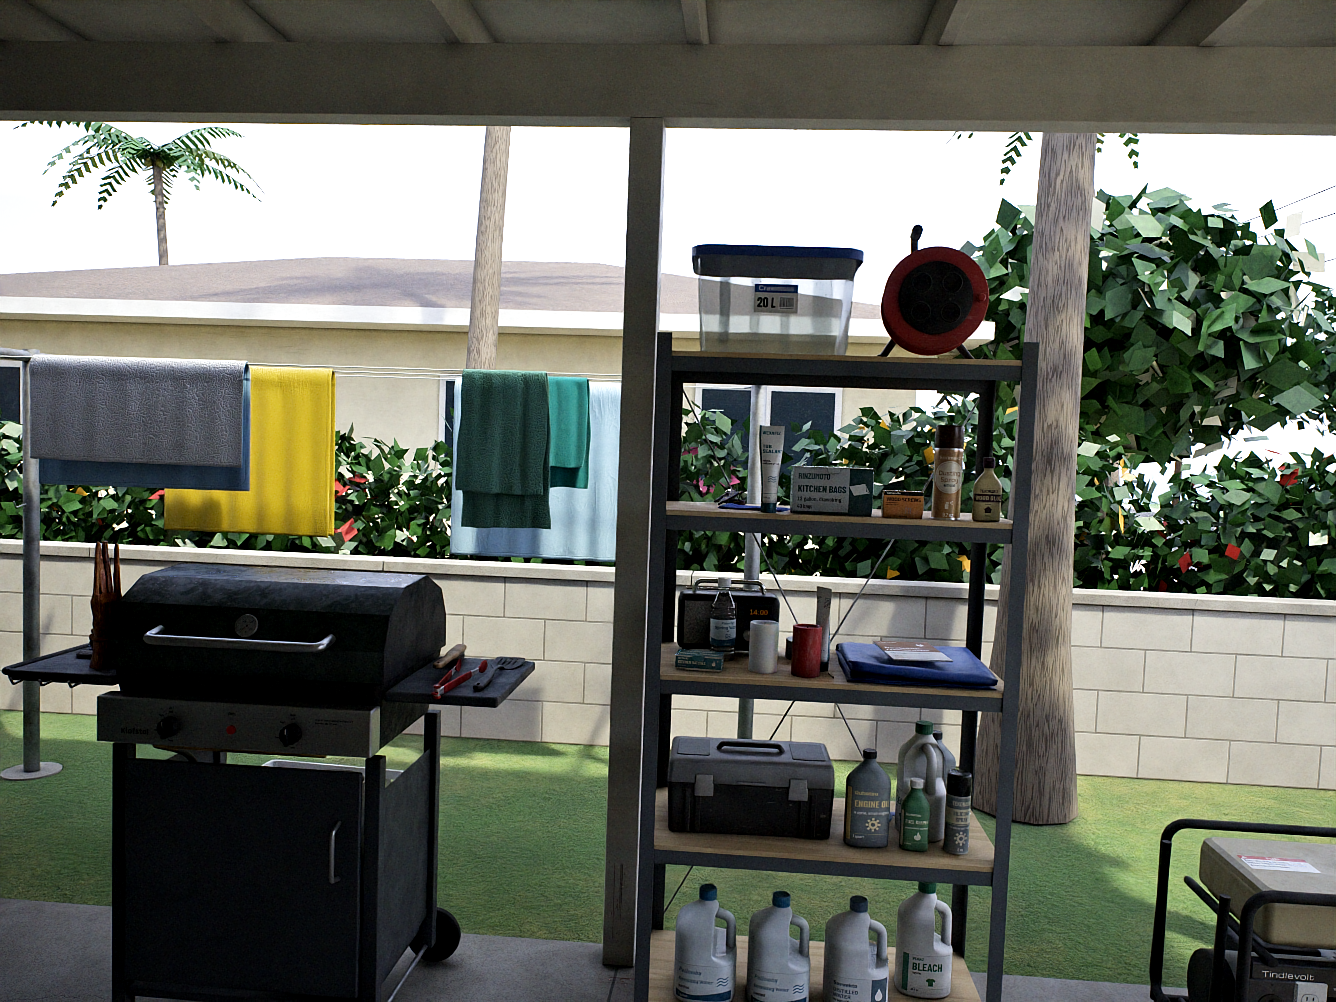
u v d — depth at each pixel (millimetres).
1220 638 4482
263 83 2668
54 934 2786
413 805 2498
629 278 2618
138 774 2245
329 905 2226
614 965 2730
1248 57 2465
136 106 2699
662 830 2366
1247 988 2070
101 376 3687
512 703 4763
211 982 2259
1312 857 2308
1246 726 4494
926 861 2241
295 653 2208
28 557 4018
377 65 2640
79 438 3711
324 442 3898
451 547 4139
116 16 2867
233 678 2227
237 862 2238
